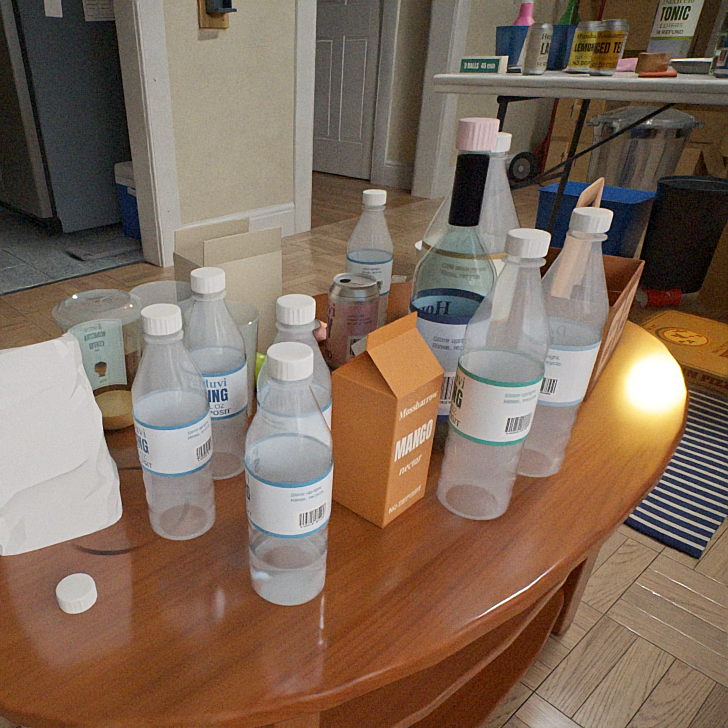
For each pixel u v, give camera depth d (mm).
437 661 456
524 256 448
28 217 3459
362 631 460
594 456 644
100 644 456
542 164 3966
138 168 2592
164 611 481
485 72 1817
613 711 894
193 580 508
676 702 904
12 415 487
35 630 468
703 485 1317
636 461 635
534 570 509
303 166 3010
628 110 2870
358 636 457
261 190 2930
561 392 558
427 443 552
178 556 532
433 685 651
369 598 487
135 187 2677
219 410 576
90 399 517
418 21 3594
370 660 439
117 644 456
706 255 2218
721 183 2255
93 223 3243
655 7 3569
